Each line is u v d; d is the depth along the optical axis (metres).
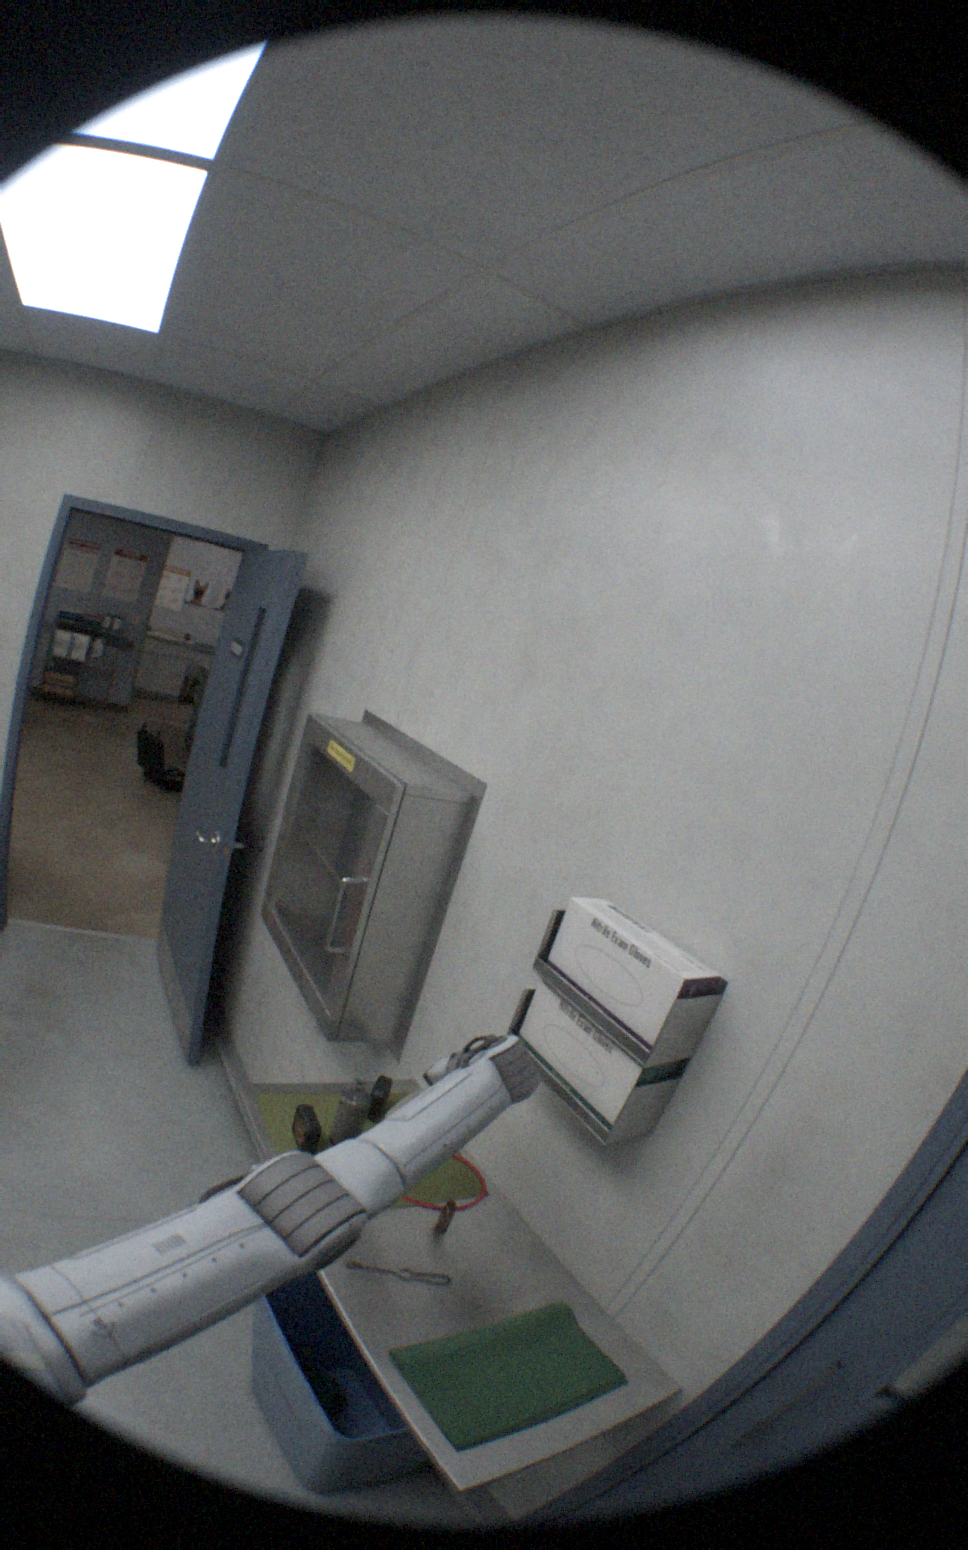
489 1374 0.661
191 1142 2.032
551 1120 1.045
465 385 1.790
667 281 1.004
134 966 2.978
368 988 1.406
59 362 2.128
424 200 0.913
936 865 0.629
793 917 0.775
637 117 0.564
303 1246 0.447
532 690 1.292
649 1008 0.830
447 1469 0.477
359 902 1.352
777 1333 0.588
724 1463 0.539
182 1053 2.511
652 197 0.752
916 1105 0.576
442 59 0.503
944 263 0.589
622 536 1.148
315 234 1.090
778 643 0.857
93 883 3.584
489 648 1.437
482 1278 0.868
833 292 0.786
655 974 0.834
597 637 1.164
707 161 0.617
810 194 0.599
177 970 2.705
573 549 1.257
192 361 2.079
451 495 1.715
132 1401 0.908
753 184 0.632
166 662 9.035
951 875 0.611
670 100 0.506
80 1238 1.380
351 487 2.419
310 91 0.588
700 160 0.620
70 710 7.028
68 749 5.705
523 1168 1.072
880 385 0.728
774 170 0.580
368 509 2.209
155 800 5.313
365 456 2.371
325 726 1.668
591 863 1.089
